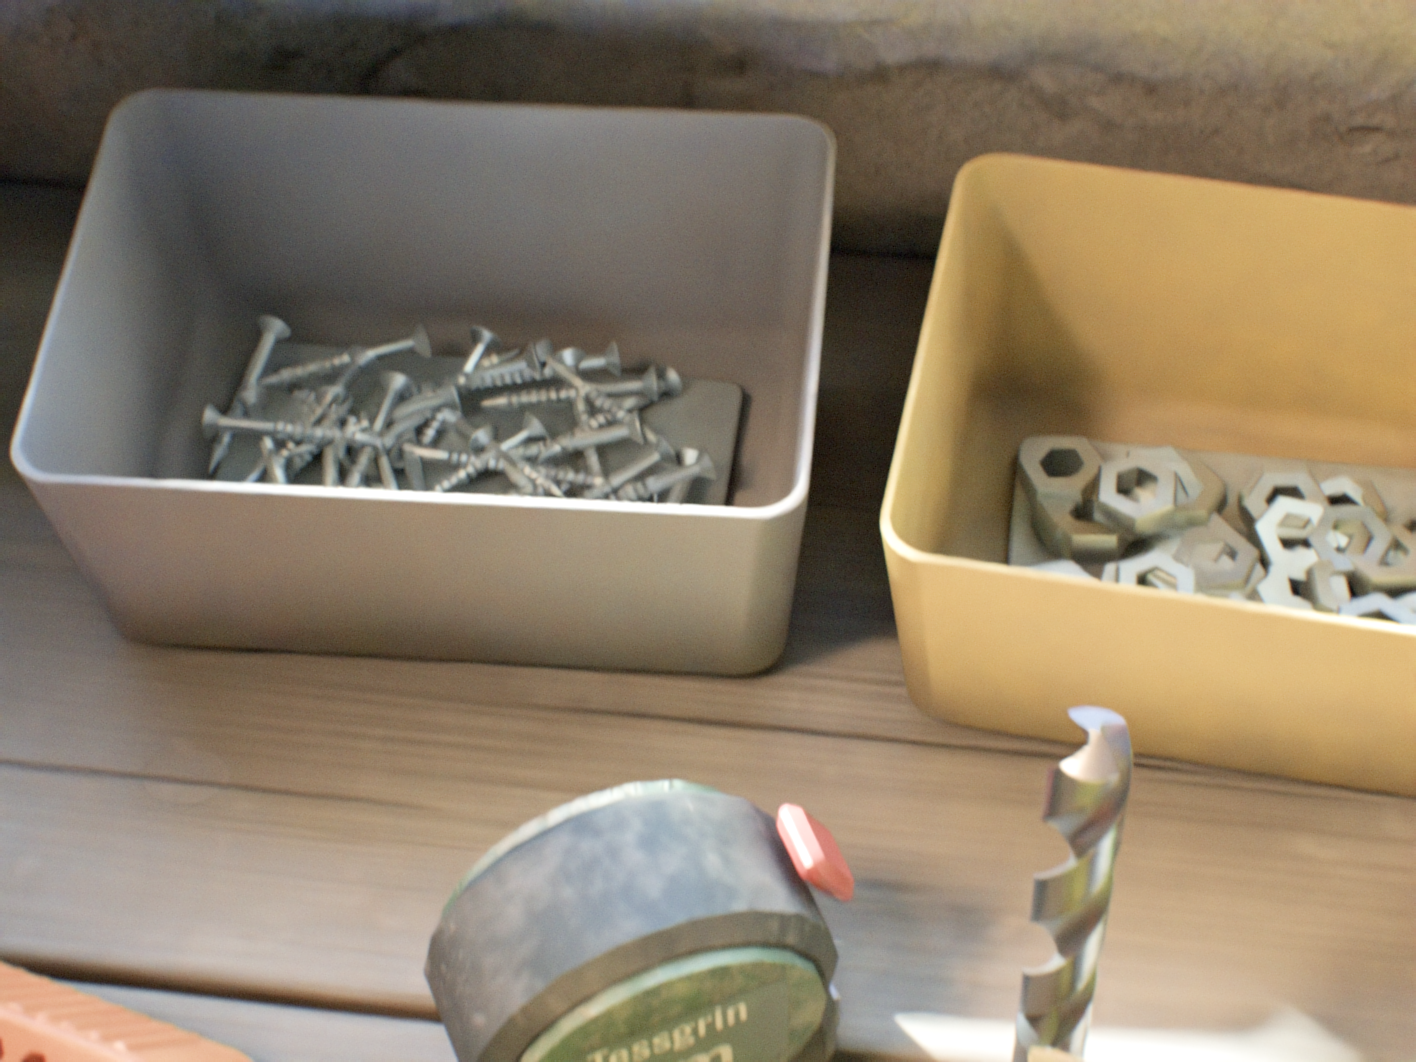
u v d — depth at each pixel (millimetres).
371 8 637
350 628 595
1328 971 559
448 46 644
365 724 600
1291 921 566
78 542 573
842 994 559
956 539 621
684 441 636
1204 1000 556
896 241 677
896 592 555
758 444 640
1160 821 581
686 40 632
